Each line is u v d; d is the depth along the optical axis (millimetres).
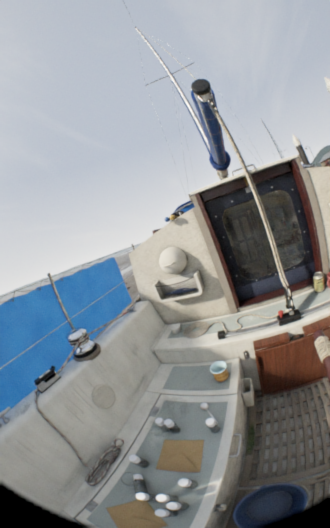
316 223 764
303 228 861
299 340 586
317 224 762
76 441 255
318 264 795
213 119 1140
